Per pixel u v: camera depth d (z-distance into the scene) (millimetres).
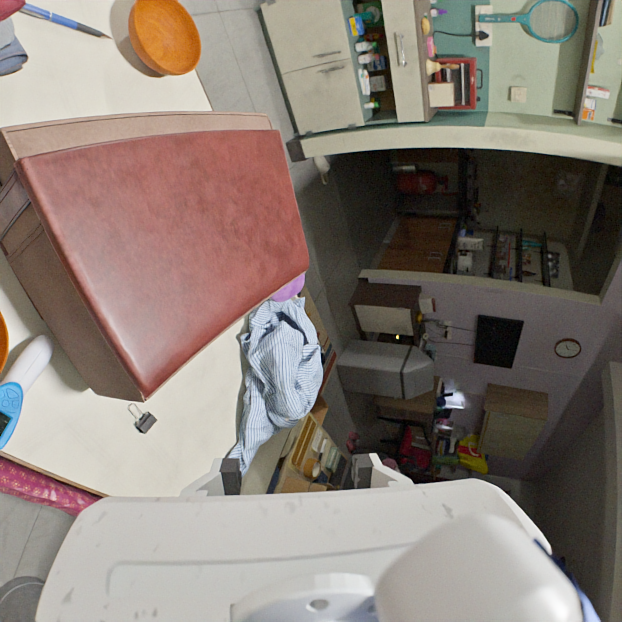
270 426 743
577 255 3413
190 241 289
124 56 217
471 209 3368
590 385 3364
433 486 156
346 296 2726
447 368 3853
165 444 488
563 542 4177
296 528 115
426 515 135
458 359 3642
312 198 1870
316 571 101
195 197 278
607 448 2703
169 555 89
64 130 141
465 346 3408
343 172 2149
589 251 3598
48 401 279
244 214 356
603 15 706
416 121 1347
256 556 99
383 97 1418
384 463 3482
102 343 235
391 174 3104
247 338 641
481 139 1268
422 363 2679
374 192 2794
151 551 88
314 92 1228
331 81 1169
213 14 707
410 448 4404
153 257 251
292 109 1323
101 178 177
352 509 131
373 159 2585
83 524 87
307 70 1121
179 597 79
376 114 1448
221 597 81
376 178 2758
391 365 2687
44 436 278
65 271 181
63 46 153
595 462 3650
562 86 1143
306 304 2126
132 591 75
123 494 407
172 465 508
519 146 1247
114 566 79
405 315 2716
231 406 651
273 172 385
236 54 905
